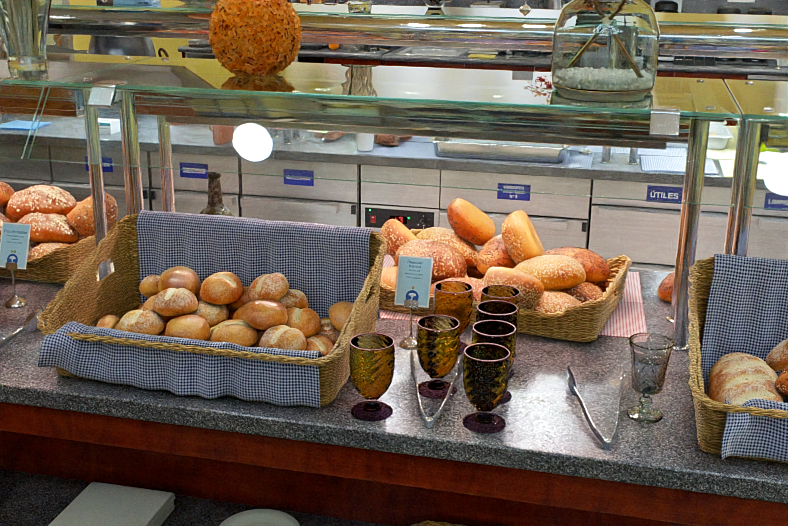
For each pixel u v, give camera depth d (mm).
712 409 1612
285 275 2130
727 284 1918
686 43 3477
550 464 1669
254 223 2128
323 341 1967
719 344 1940
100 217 2332
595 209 3671
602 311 2125
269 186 3966
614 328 2198
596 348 2092
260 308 1944
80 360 1876
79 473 2338
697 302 1940
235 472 2230
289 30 2070
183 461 2255
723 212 3575
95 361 1882
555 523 2075
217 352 1799
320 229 2092
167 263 2182
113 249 2153
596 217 3679
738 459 1648
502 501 2089
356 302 1896
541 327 2139
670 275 2362
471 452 1698
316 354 1770
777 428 1602
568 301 2151
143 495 2202
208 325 1987
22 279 2476
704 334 1932
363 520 2187
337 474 1812
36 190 2556
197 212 4065
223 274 2067
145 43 4798
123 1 3976
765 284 1900
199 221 2154
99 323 2054
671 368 1997
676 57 6775
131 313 1994
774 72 6482
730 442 1600
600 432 1734
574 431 1737
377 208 3882
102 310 2102
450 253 2295
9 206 2574
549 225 3690
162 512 2159
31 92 2267
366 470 1795
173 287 2063
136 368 1863
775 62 6870
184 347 1814
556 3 6954
